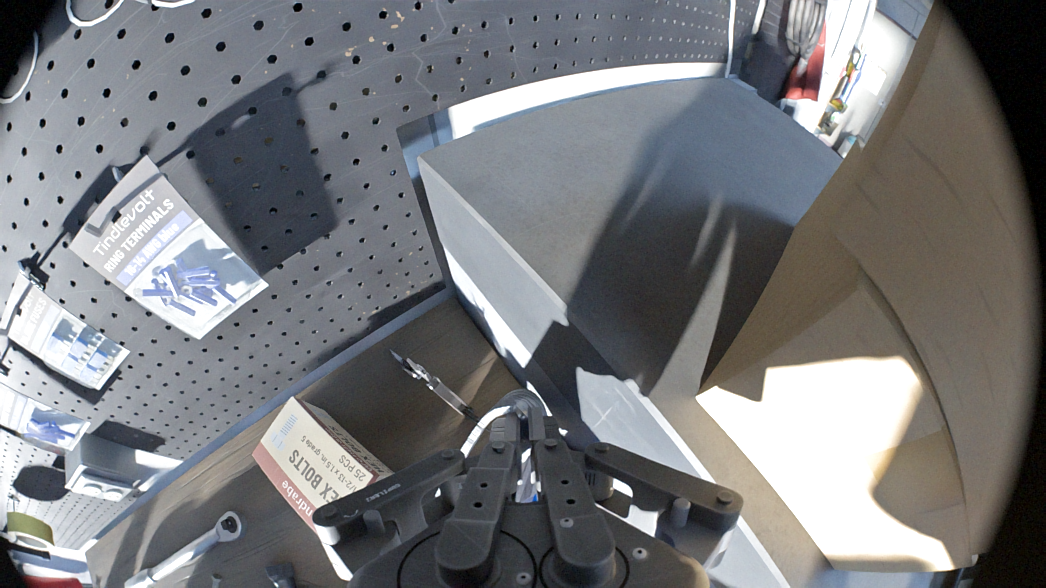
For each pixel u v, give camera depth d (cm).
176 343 19.4
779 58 41.8
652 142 23.5
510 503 8.2
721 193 20.2
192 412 25.5
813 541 8.3
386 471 30.0
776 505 9.9
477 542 5.6
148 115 8.1
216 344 23.1
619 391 15.0
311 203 21.1
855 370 5.1
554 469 8.7
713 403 11.9
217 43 8.4
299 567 25.5
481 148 23.3
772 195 20.4
